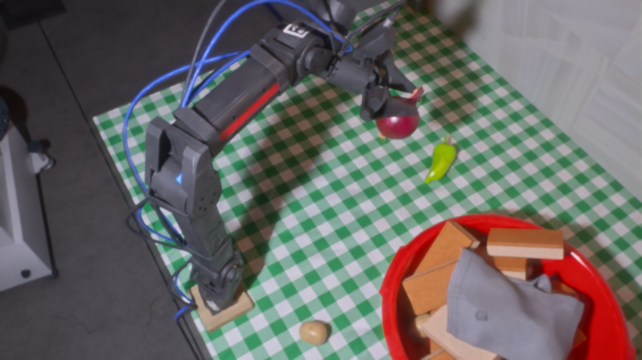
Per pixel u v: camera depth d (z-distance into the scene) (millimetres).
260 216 1146
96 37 2610
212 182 696
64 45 2576
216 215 789
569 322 864
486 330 832
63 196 2100
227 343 993
